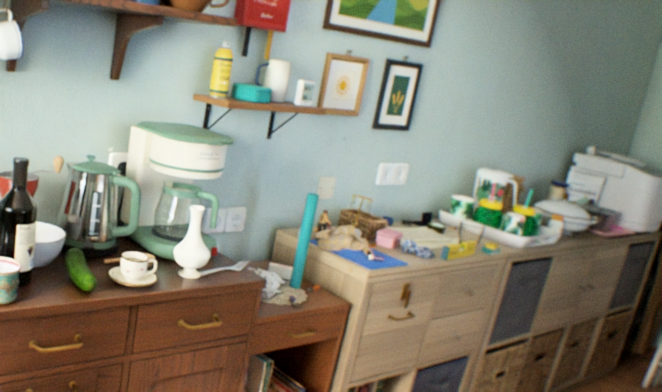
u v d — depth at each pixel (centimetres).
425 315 201.1
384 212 241.4
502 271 218.4
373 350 192.0
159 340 142.2
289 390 184.2
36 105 159.3
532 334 246.4
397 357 200.1
